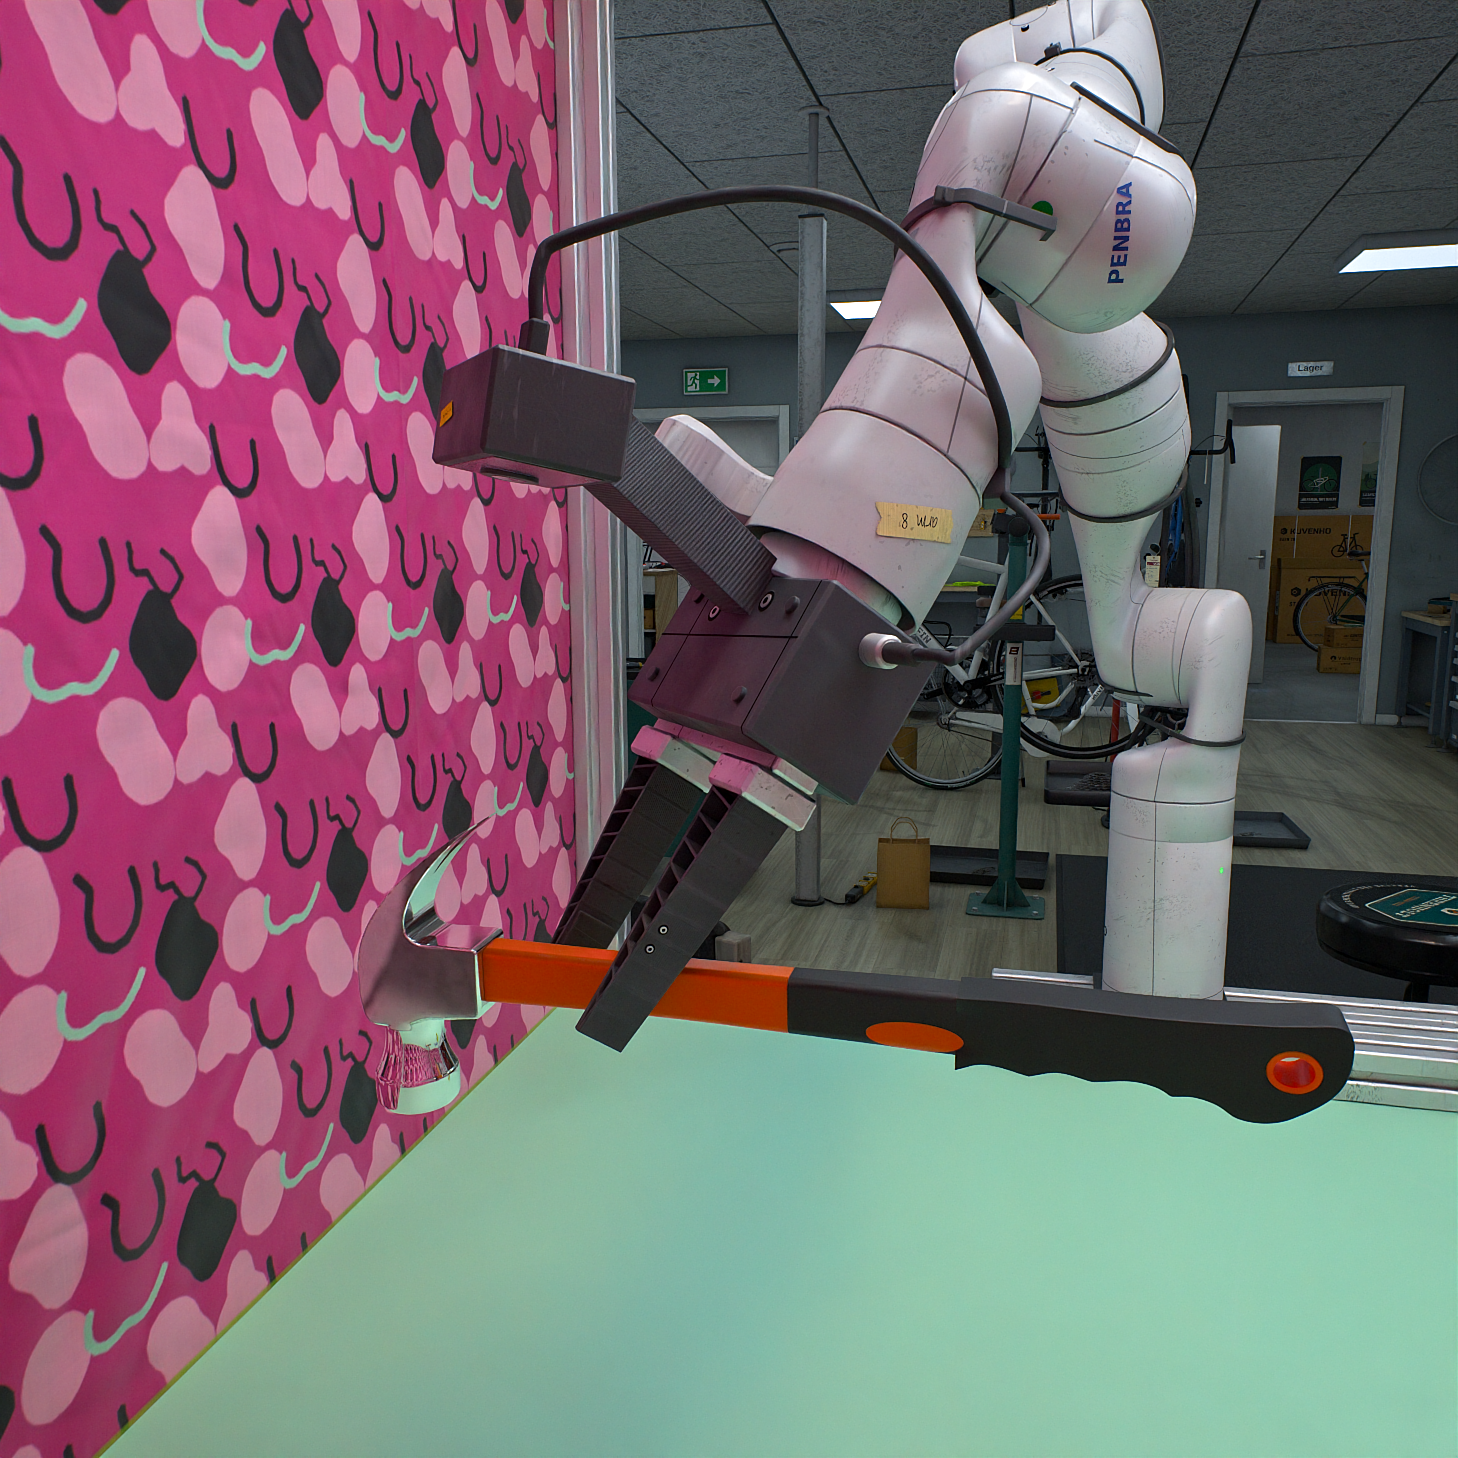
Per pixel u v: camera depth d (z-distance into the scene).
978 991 0.419
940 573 0.461
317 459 0.750
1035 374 0.467
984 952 4.008
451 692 0.928
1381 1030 1.000
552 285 1.085
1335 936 2.338
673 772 0.487
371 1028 0.836
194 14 0.635
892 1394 0.646
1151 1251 0.771
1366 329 8.078
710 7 3.296
